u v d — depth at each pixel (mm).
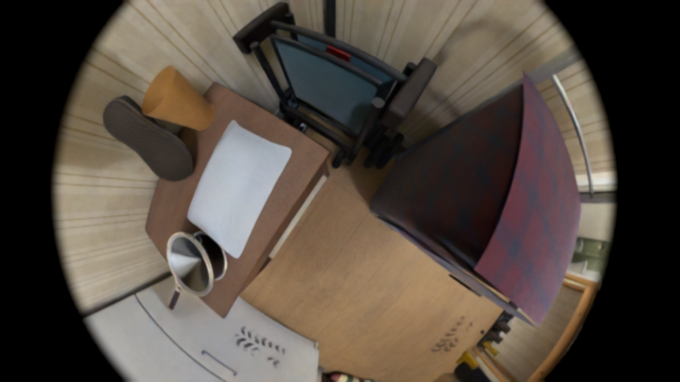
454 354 721
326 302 736
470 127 185
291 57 306
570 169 74
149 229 285
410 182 311
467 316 730
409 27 232
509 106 108
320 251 742
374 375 722
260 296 736
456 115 379
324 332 732
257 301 736
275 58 447
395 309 735
